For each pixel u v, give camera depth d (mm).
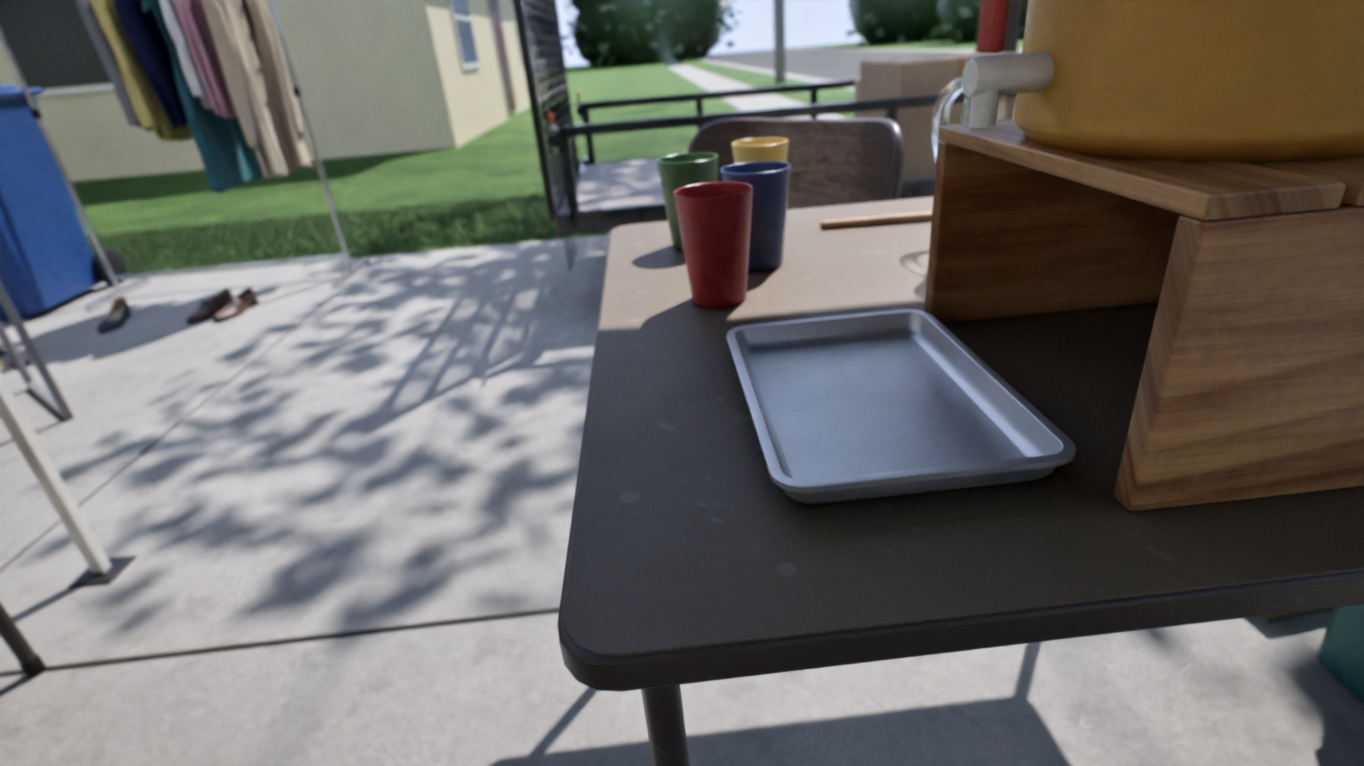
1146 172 350
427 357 2538
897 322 607
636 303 743
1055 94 406
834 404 504
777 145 946
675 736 391
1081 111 391
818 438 463
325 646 1297
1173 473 366
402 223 4722
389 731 1121
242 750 1110
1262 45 325
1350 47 316
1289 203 305
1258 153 349
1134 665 1130
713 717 1100
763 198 766
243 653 1297
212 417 2219
